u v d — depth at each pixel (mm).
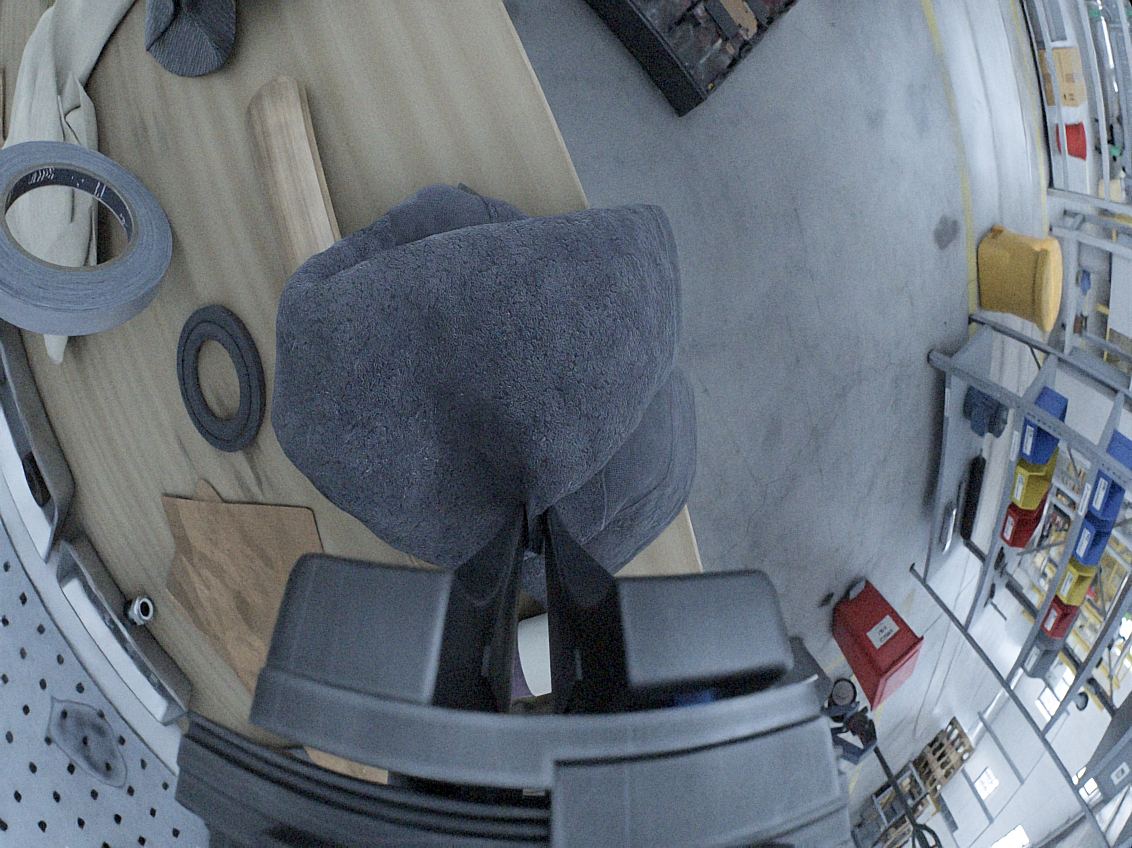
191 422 176
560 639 85
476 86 138
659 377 151
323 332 110
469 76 136
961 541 1393
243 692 262
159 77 106
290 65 123
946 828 3063
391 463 138
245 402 167
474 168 150
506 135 146
